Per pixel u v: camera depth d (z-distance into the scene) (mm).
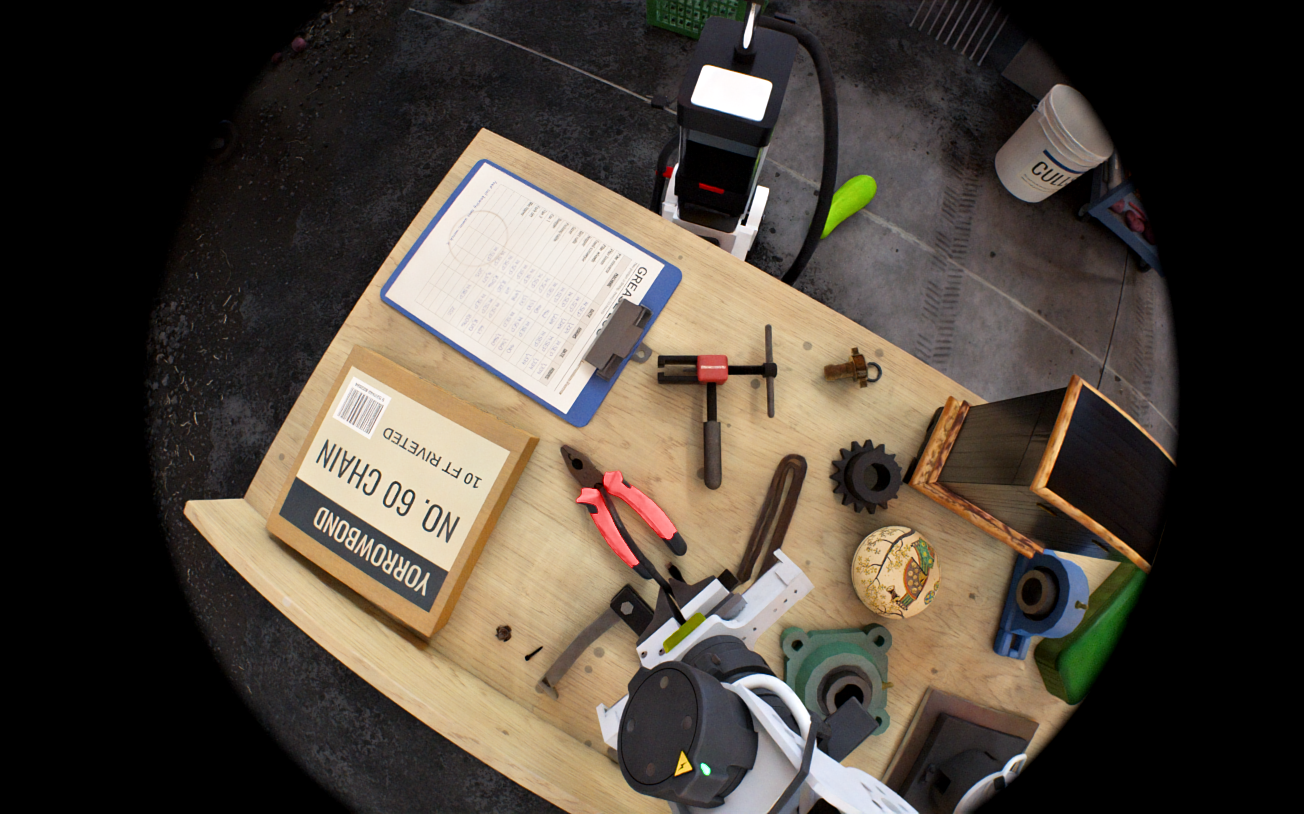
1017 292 1490
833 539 503
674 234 557
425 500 470
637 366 533
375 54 1640
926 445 479
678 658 299
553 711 476
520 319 537
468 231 554
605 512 493
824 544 502
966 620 488
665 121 1584
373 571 459
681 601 355
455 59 1635
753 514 508
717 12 1481
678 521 507
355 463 476
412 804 1240
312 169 1563
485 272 546
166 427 1413
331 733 1272
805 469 509
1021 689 474
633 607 466
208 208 1551
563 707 476
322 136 1587
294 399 1437
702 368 497
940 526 505
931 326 1471
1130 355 1458
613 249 550
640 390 528
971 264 1505
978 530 503
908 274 1498
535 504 509
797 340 537
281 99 1624
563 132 1578
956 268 1502
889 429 521
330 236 1524
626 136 1574
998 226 1528
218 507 454
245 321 1479
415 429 481
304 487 472
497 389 529
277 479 512
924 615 490
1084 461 302
